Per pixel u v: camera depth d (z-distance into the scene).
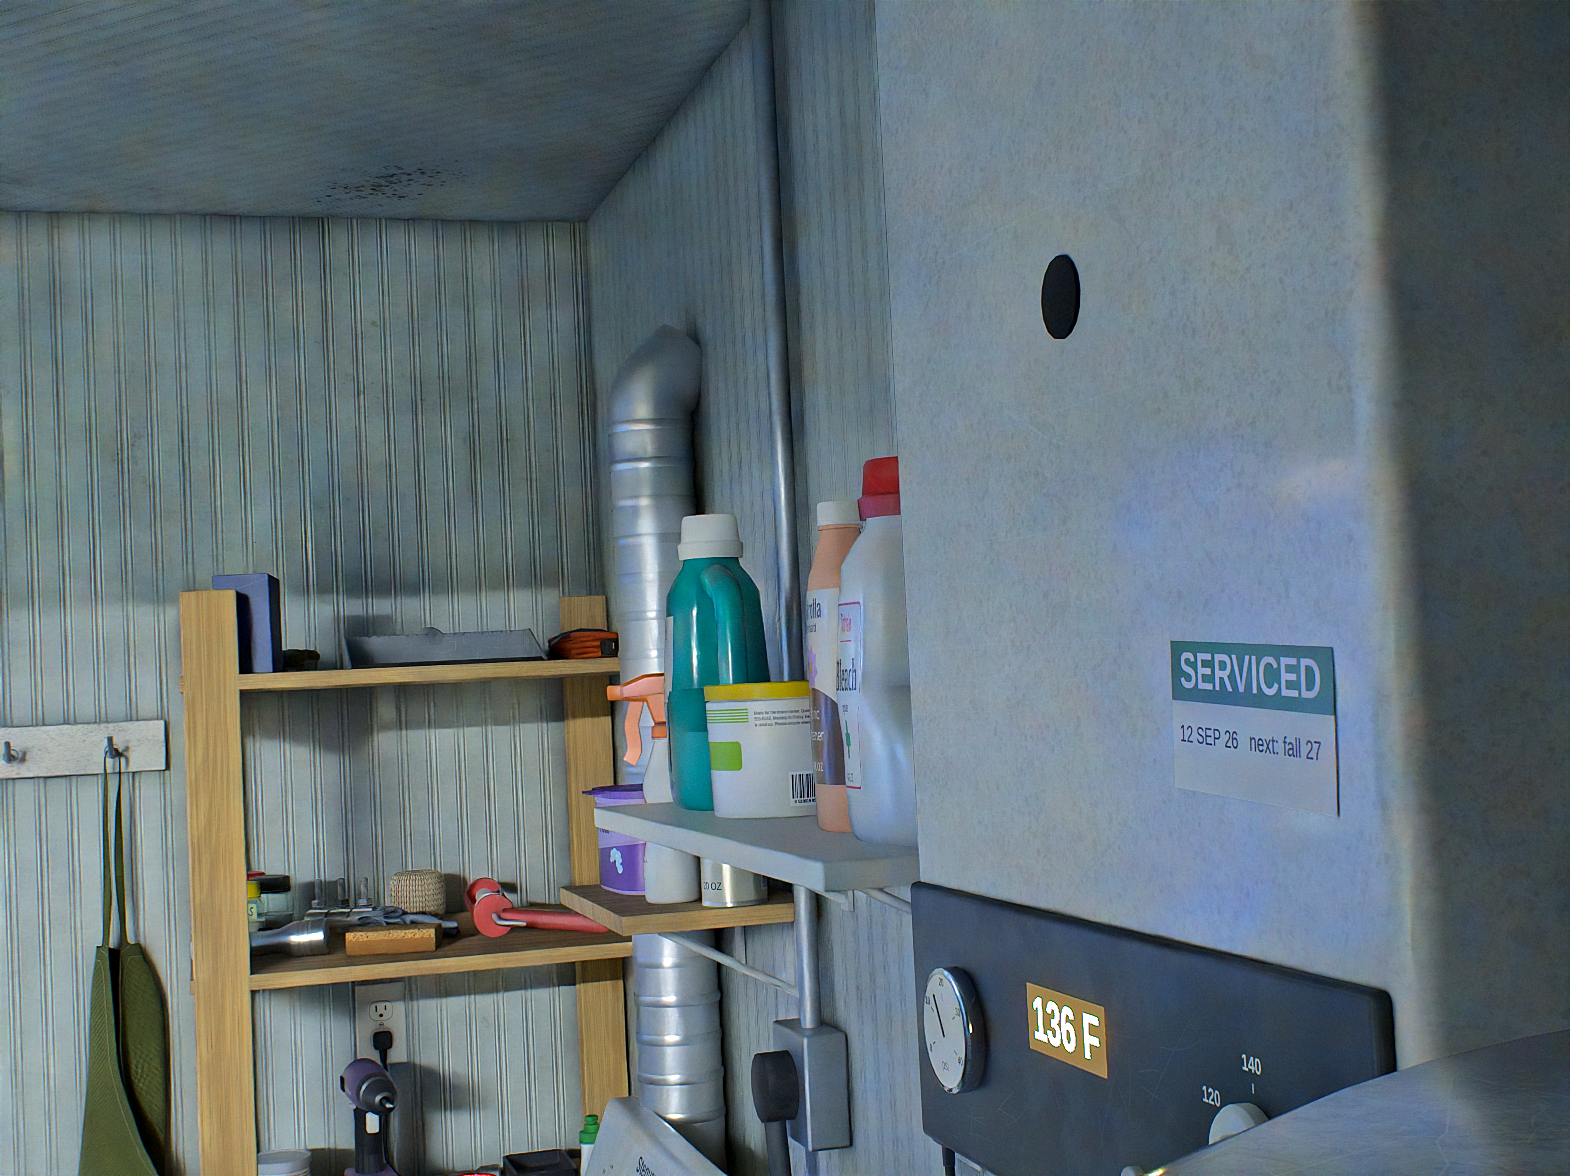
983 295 0.823
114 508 2.766
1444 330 0.563
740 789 1.605
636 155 2.623
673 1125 2.291
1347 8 0.566
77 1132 2.705
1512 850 0.560
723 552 1.837
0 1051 2.683
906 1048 1.746
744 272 2.159
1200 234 0.647
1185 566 0.664
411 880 2.718
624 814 1.750
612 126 2.483
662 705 2.049
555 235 2.970
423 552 2.886
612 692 2.058
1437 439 0.560
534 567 2.932
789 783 1.596
